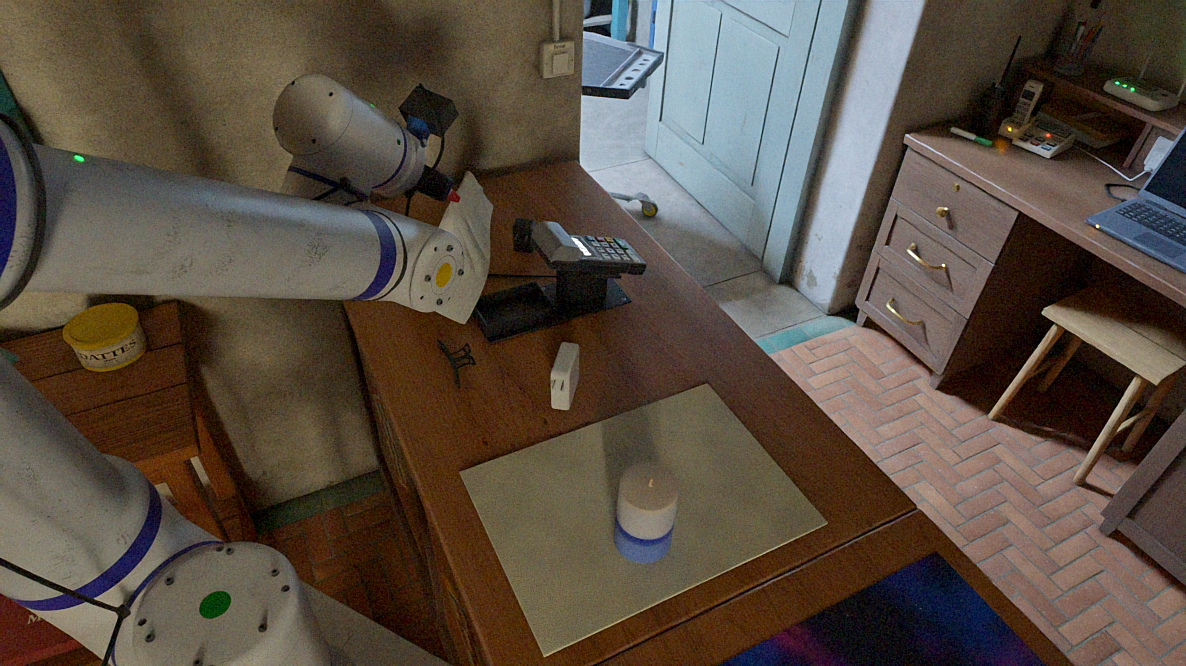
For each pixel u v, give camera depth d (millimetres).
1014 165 2152
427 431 1113
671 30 3250
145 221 519
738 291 2908
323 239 685
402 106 1036
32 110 1272
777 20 2585
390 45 1478
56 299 1481
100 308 1445
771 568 956
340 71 1464
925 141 2252
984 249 2164
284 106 862
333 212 717
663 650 870
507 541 970
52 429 661
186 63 1334
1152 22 2165
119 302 1542
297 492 2107
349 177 895
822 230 2703
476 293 1282
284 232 640
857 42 2321
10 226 426
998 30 2272
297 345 1807
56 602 720
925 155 2242
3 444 610
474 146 1698
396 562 1971
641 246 1500
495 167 1757
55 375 1405
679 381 1210
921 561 969
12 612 1591
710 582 938
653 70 2701
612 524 995
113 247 501
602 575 937
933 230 2310
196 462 1882
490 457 1079
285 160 1521
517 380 1201
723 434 1121
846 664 863
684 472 1064
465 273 1250
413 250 814
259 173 1513
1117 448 2350
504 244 1491
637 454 1087
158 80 1330
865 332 2743
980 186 2102
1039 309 2476
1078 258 2375
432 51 1523
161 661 697
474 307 1293
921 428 2389
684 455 1088
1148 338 2050
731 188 3112
